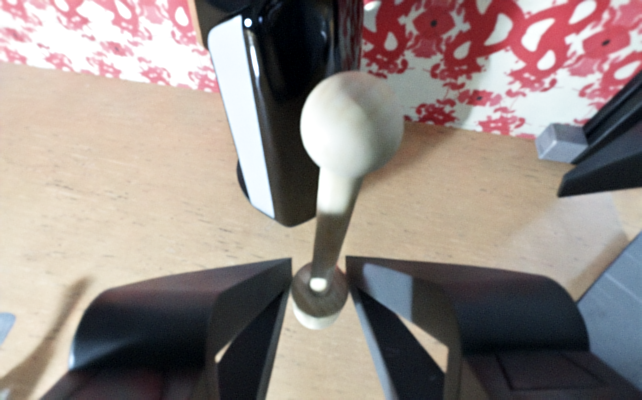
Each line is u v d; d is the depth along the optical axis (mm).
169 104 471
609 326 275
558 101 379
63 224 358
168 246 343
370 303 96
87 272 327
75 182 391
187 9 379
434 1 315
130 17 405
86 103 471
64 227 356
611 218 365
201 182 391
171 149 421
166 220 361
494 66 359
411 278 59
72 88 491
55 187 386
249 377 74
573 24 307
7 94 482
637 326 275
